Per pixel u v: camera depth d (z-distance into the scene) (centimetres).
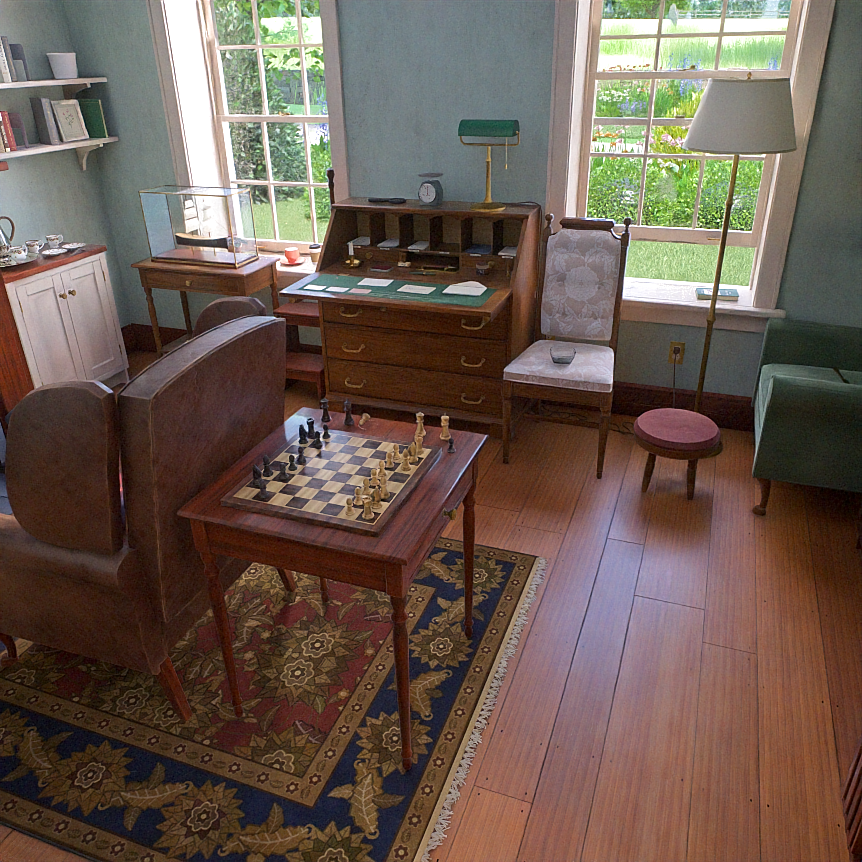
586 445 356.4
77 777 197.4
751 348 349.7
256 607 256.3
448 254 378.6
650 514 304.2
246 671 229.9
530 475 332.6
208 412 189.7
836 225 315.5
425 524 171.9
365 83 359.6
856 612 248.8
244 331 195.7
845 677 223.6
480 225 366.2
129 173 429.9
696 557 277.2
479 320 339.6
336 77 361.6
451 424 379.3
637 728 208.6
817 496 312.3
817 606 251.8
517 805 188.3
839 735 205.1
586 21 333.7
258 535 177.4
